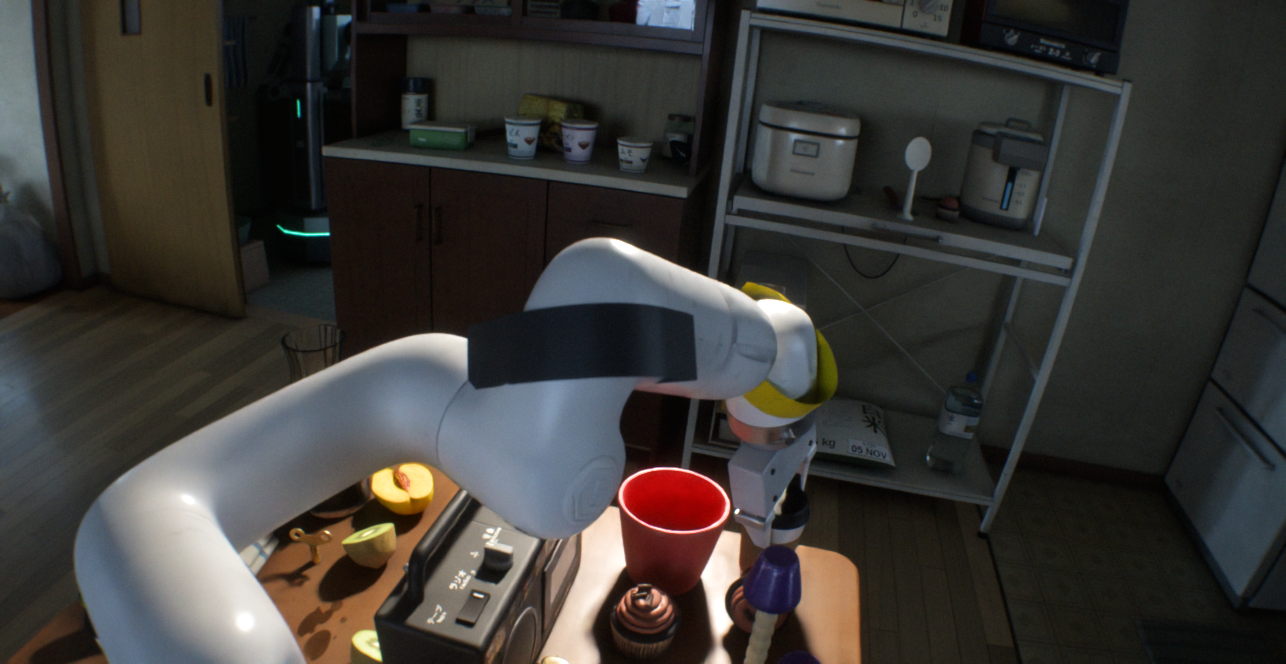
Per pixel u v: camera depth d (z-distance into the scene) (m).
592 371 0.338
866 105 1.927
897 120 1.923
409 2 1.994
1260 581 1.524
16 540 1.419
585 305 0.343
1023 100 1.810
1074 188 1.867
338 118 3.717
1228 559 1.646
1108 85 1.363
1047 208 1.911
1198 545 1.855
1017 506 2.041
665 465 2.113
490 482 0.357
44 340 2.366
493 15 1.789
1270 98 1.595
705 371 0.420
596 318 0.341
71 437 1.845
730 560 0.741
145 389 2.154
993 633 1.548
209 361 2.382
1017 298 2.039
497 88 2.135
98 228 2.800
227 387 2.237
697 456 2.172
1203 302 1.884
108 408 2.018
